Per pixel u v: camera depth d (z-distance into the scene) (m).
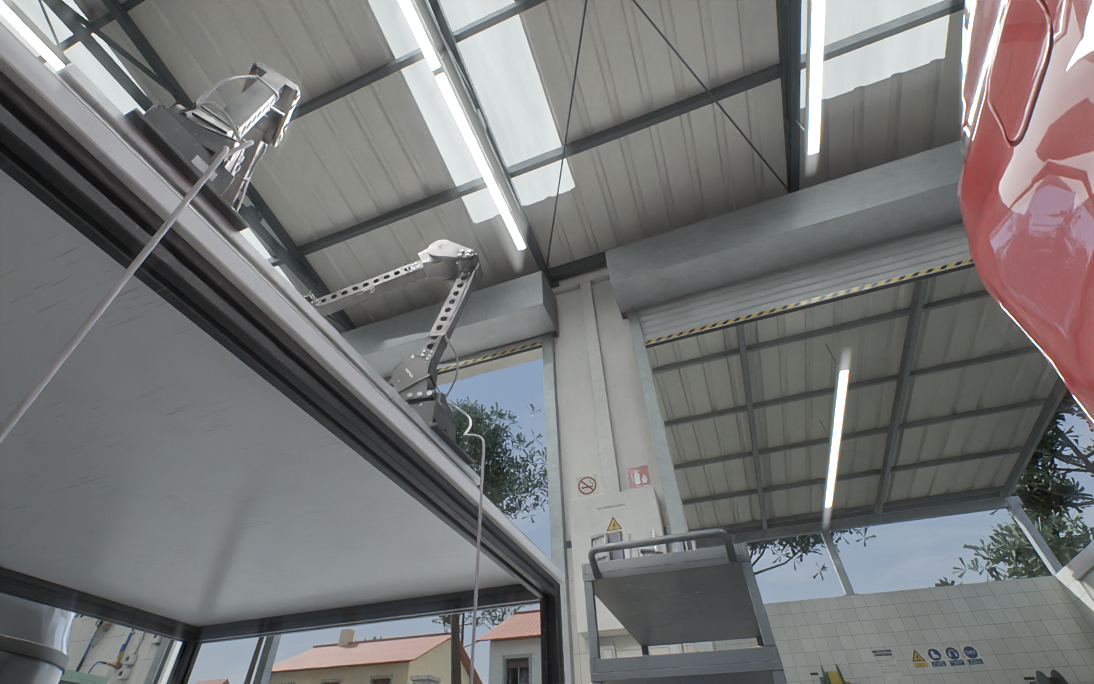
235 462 0.808
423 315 4.794
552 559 3.226
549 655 1.108
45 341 0.601
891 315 4.761
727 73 3.844
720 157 4.258
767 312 3.783
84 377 0.651
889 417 5.882
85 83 0.439
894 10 3.534
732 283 4.097
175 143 0.533
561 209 4.627
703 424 6.087
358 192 4.651
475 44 3.832
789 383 5.532
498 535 0.975
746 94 3.939
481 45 3.833
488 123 4.033
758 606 1.430
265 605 1.381
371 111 4.189
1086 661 5.490
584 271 4.980
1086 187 0.463
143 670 4.009
